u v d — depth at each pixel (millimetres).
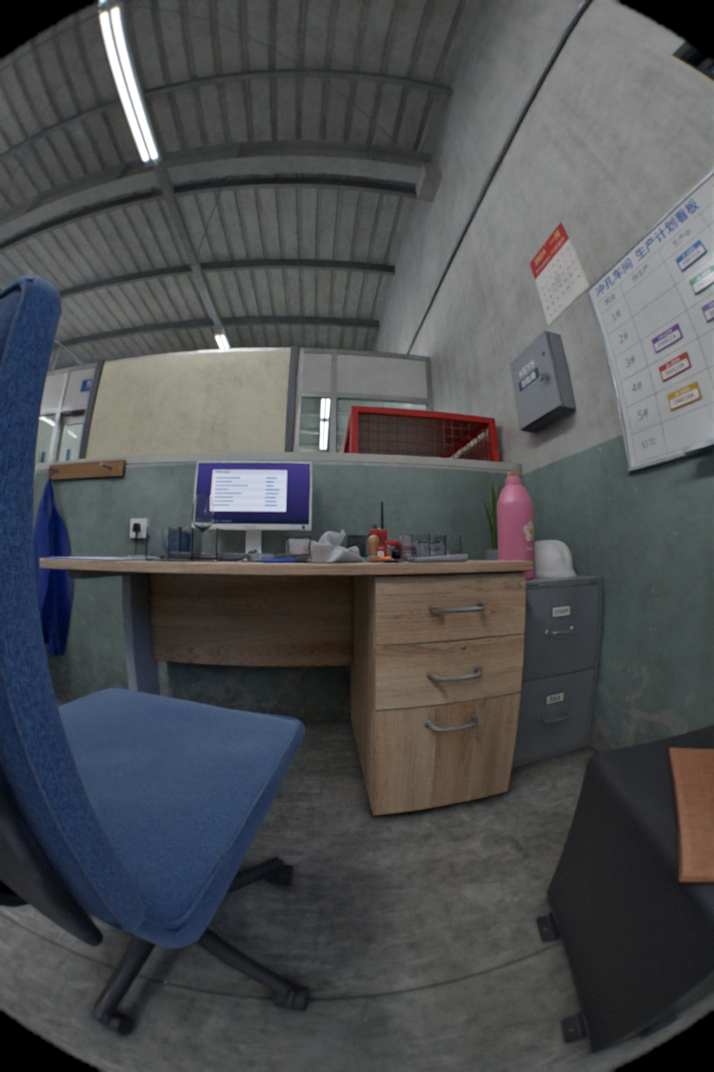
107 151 1564
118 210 2420
